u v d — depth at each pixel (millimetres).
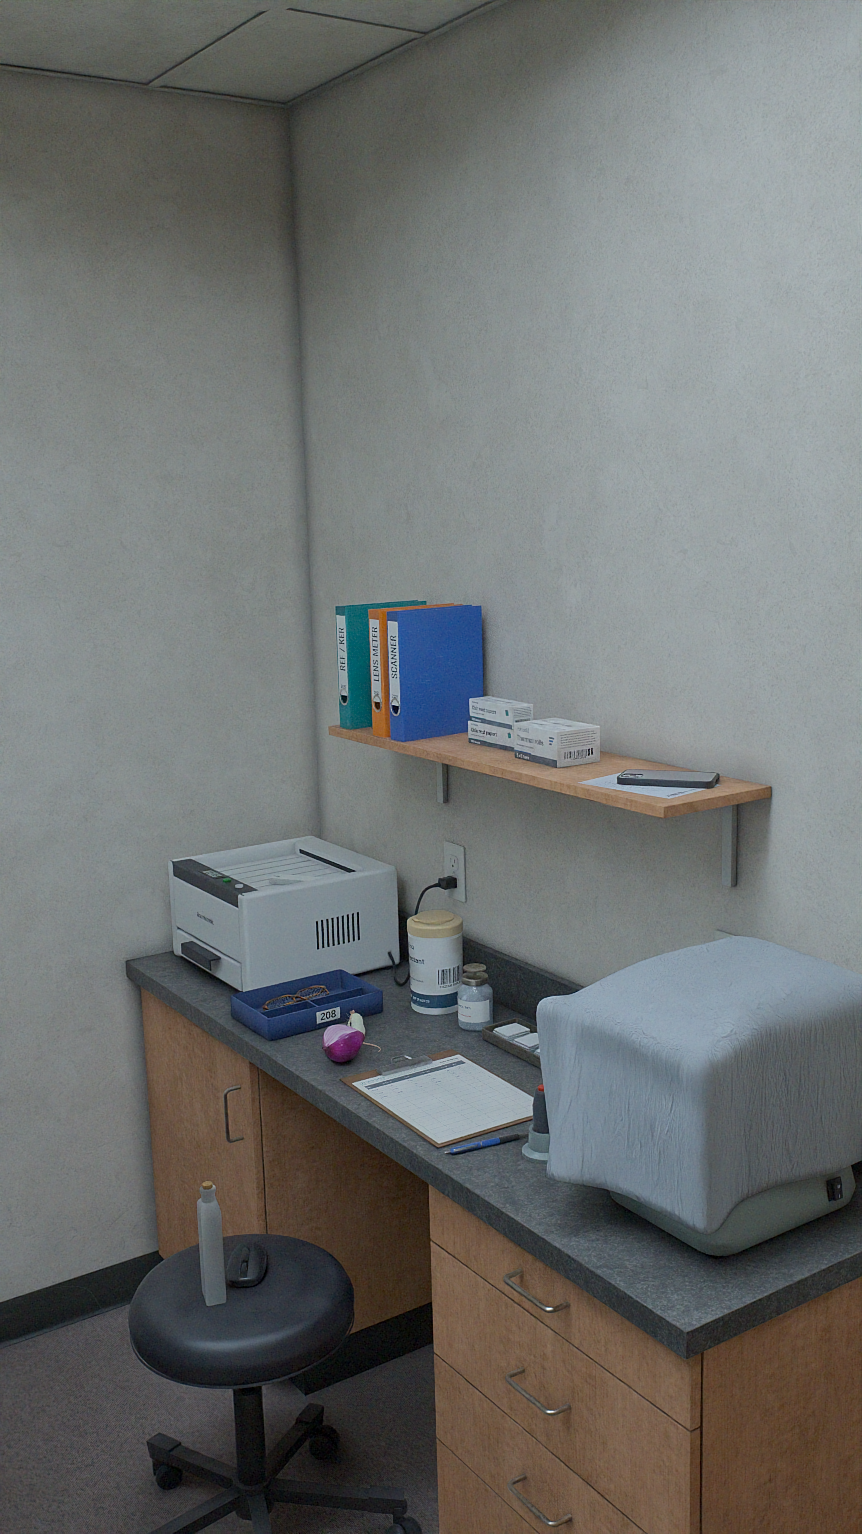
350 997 2832
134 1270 3267
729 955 2011
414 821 3028
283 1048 2622
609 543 2404
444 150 2645
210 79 2874
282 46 2674
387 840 3130
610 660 2439
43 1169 3113
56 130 2821
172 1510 2595
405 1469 2686
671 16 2139
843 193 1923
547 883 2667
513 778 2339
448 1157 2177
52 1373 3011
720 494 2179
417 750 2570
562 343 2438
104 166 2883
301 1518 2566
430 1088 2419
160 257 2973
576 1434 1974
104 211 2895
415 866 3047
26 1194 3099
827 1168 1910
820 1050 1873
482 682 2722
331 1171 2865
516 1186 2081
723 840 2248
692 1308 1762
